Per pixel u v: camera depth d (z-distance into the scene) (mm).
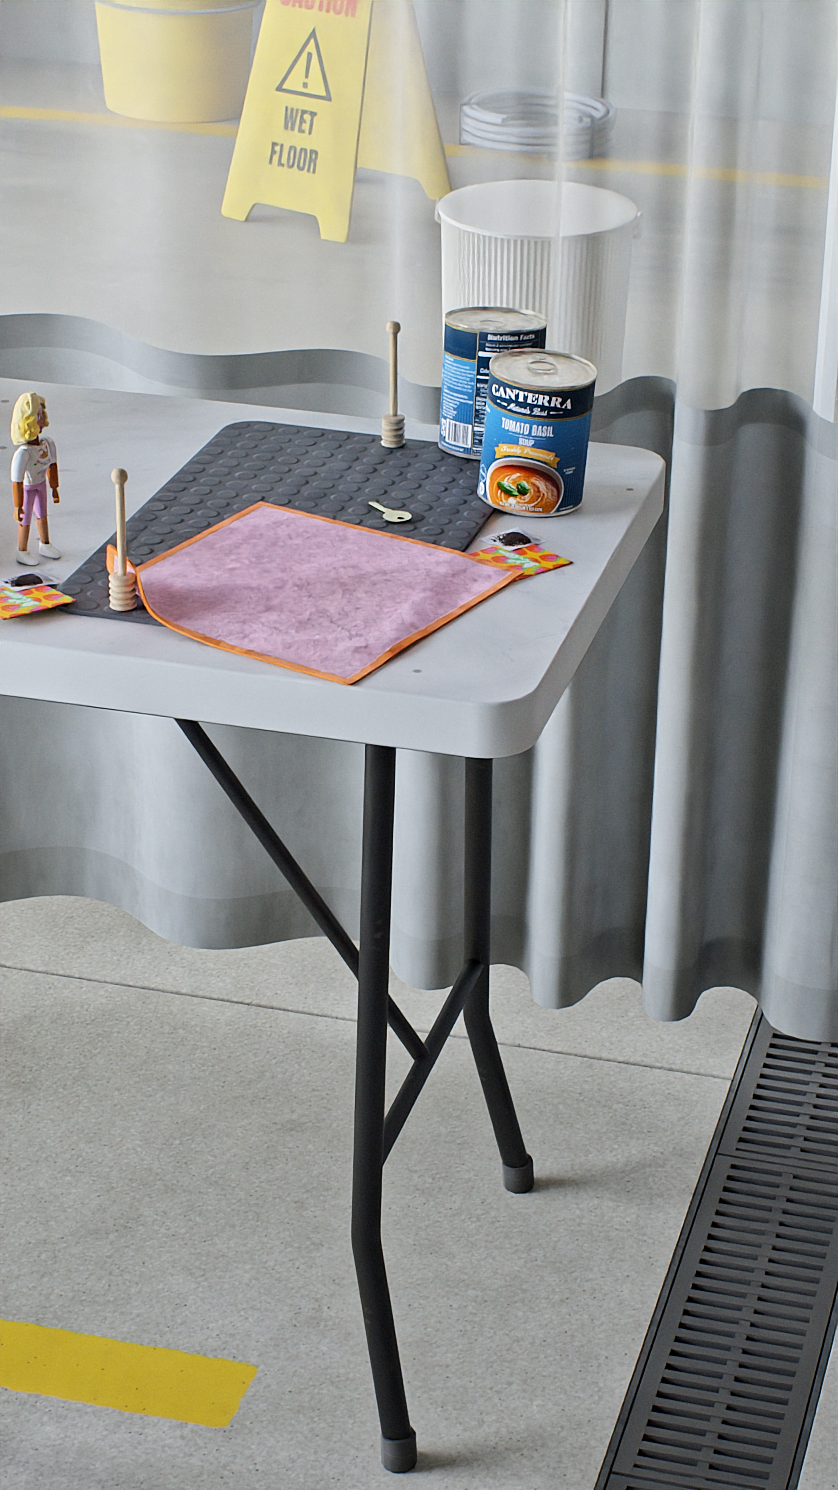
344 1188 2958
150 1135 3035
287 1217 2913
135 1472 2577
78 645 2282
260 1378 2693
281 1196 2944
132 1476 2572
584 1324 2771
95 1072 3137
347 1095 3106
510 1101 2910
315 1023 3231
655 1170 2995
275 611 2329
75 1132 3037
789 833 3000
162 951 3361
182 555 2425
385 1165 2995
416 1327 2763
